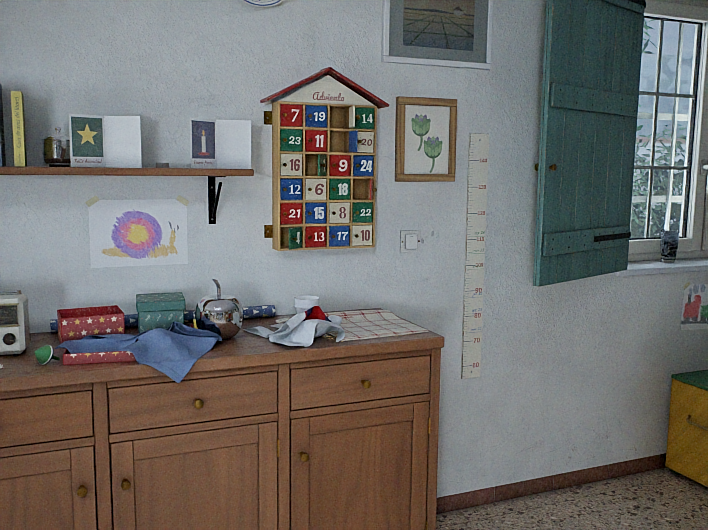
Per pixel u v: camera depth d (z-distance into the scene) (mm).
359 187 2474
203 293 2314
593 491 3005
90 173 1946
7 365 1776
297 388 1989
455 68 2565
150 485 1869
